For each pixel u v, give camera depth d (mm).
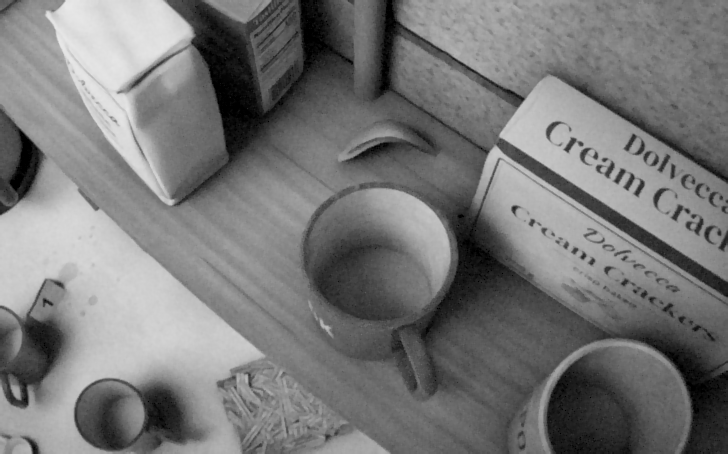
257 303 451
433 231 404
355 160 513
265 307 449
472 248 469
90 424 726
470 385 413
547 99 395
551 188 365
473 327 436
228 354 825
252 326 442
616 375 373
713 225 342
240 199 497
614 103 394
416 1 461
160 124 416
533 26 401
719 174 367
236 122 535
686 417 310
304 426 751
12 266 893
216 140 475
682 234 341
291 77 541
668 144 373
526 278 451
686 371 390
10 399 716
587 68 392
